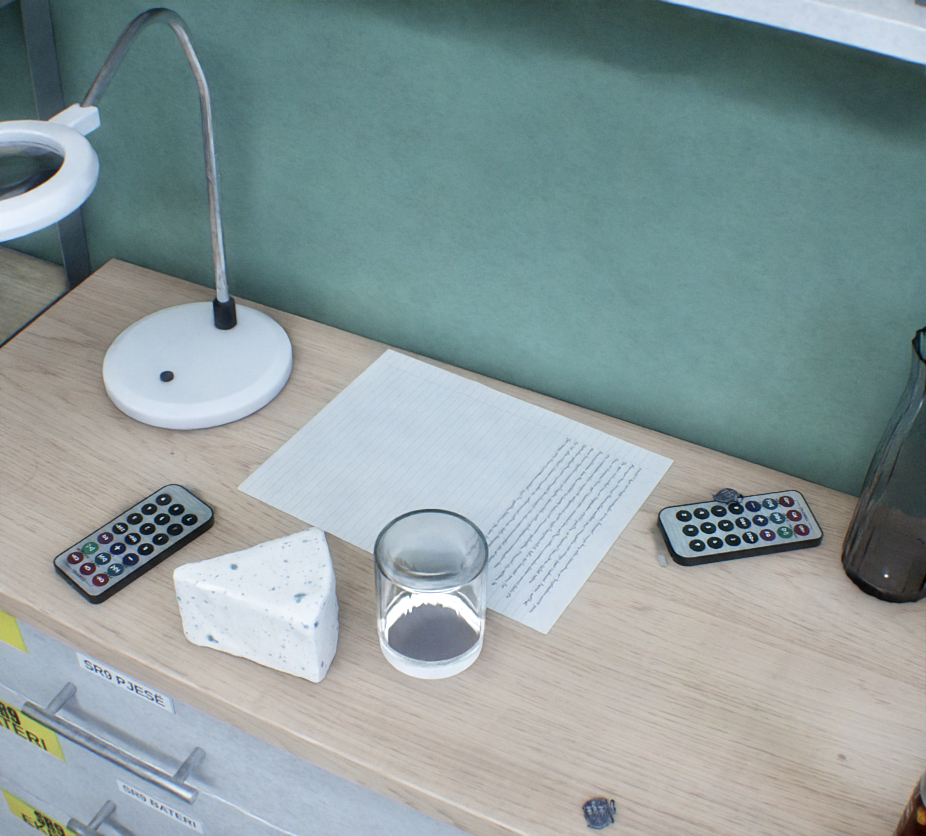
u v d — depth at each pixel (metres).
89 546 0.934
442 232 1.048
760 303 0.946
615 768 0.805
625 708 0.842
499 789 0.792
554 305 1.038
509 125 0.957
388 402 1.084
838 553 0.954
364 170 1.047
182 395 1.054
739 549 0.945
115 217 1.223
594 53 0.888
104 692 0.970
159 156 1.146
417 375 1.113
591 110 0.917
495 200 1.004
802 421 0.990
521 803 0.784
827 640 0.888
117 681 0.943
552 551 0.953
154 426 1.056
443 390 1.097
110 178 1.194
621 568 0.941
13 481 1.001
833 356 0.942
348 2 0.956
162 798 1.039
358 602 0.912
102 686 0.965
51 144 0.832
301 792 0.911
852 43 0.575
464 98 0.961
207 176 1.035
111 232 1.238
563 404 1.086
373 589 0.922
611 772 0.803
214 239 1.072
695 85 0.866
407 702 0.844
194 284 1.218
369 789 0.822
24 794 1.204
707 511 0.975
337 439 1.046
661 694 0.851
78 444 1.037
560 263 1.011
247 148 1.092
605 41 0.878
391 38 0.958
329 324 1.171
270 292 1.183
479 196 1.009
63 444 1.037
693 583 0.930
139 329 1.125
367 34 0.966
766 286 0.935
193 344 1.107
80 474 1.009
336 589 0.921
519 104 0.942
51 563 0.933
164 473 1.012
